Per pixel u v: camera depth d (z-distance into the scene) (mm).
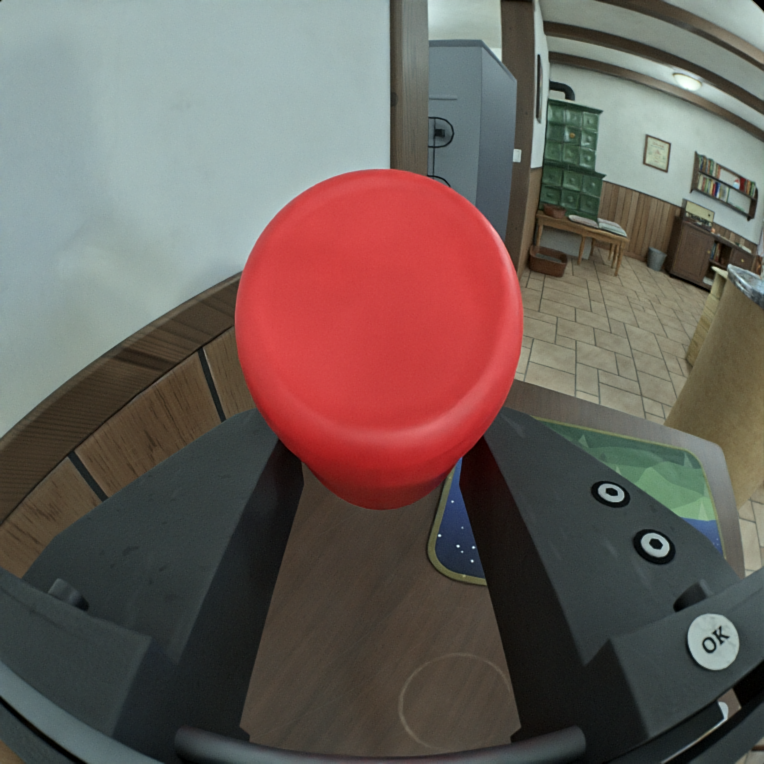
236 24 119
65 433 123
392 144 325
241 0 109
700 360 934
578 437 312
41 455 111
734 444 750
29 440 104
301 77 186
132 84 95
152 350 163
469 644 178
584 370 1810
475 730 132
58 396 117
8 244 79
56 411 117
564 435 315
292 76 179
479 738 127
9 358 93
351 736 132
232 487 60
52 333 112
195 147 147
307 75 189
